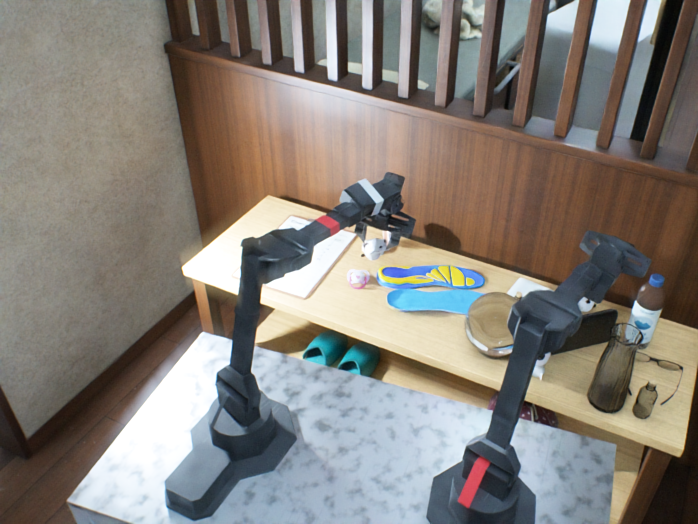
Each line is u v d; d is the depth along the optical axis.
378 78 1.812
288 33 2.559
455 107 1.753
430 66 2.721
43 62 1.643
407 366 2.108
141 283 2.207
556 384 1.548
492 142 1.721
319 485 1.330
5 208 1.664
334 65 1.807
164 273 2.300
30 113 1.651
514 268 1.915
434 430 1.448
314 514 1.281
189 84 2.040
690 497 1.981
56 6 1.631
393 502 1.309
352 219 1.342
